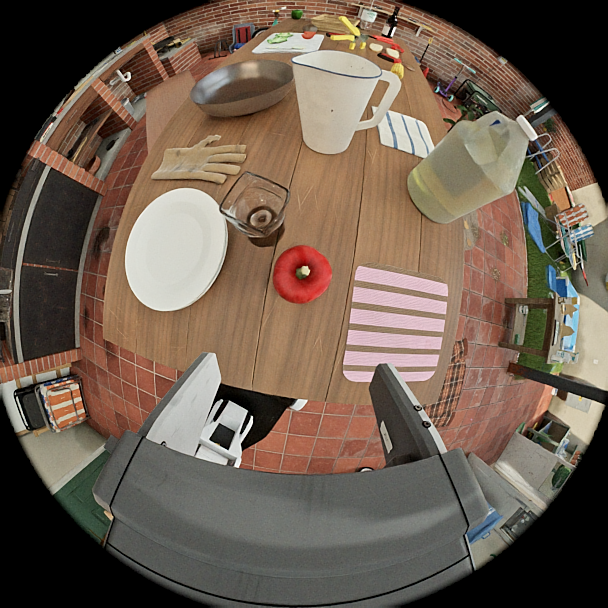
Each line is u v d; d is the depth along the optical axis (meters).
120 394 1.024
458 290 0.352
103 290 1.001
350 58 0.139
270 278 0.331
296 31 0.300
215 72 0.224
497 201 1.165
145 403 1.040
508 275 1.181
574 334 1.117
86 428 0.924
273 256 0.335
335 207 0.334
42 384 0.499
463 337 1.153
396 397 0.069
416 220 0.343
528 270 1.190
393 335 0.342
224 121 0.314
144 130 0.964
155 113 0.561
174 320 0.323
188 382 0.067
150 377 1.041
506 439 1.276
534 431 1.148
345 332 0.340
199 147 0.306
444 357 0.353
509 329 1.195
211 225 0.296
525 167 1.193
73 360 0.867
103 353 1.009
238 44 0.819
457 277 0.351
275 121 0.322
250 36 0.749
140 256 0.293
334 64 0.158
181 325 0.324
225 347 0.329
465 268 1.143
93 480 0.484
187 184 0.316
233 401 0.908
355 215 0.336
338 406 1.111
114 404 1.019
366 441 1.130
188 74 0.552
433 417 1.149
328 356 0.339
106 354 1.011
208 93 0.267
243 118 0.317
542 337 1.234
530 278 1.202
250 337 0.331
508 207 1.178
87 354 0.993
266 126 0.321
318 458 1.116
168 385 1.050
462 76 0.729
